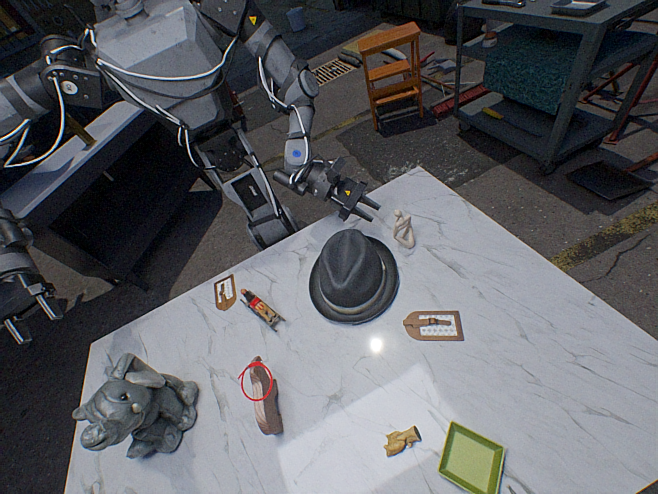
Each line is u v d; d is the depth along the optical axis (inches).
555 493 17.42
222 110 33.58
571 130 65.20
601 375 20.17
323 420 23.48
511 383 21.37
